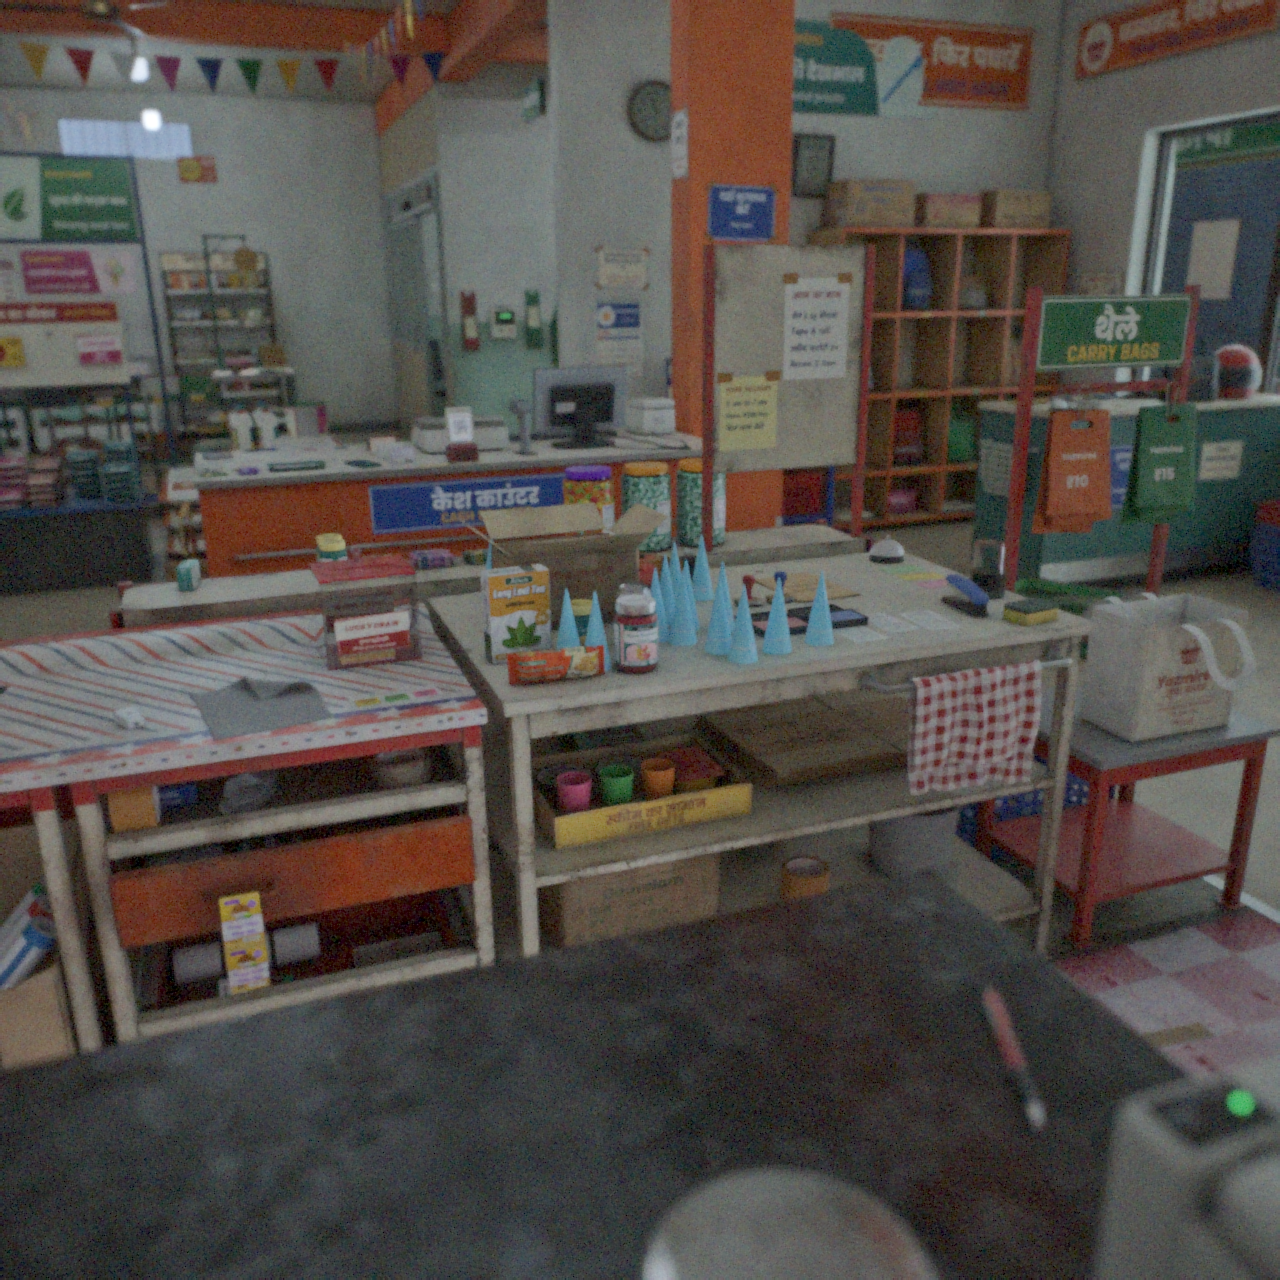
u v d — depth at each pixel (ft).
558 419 13.732
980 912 2.944
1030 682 6.906
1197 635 7.657
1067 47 21.887
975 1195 2.025
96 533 18.549
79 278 35.630
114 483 18.524
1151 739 8.053
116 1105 2.278
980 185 22.298
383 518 12.493
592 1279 1.862
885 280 21.304
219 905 5.389
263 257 37.266
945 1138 2.162
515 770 6.123
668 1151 2.138
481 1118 2.230
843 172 21.203
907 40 20.890
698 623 7.191
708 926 2.895
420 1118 2.232
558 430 13.865
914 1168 2.089
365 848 5.705
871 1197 2.024
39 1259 1.914
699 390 15.194
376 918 7.440
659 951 2.787
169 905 5.428
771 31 14.153
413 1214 1.999
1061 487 8.095
